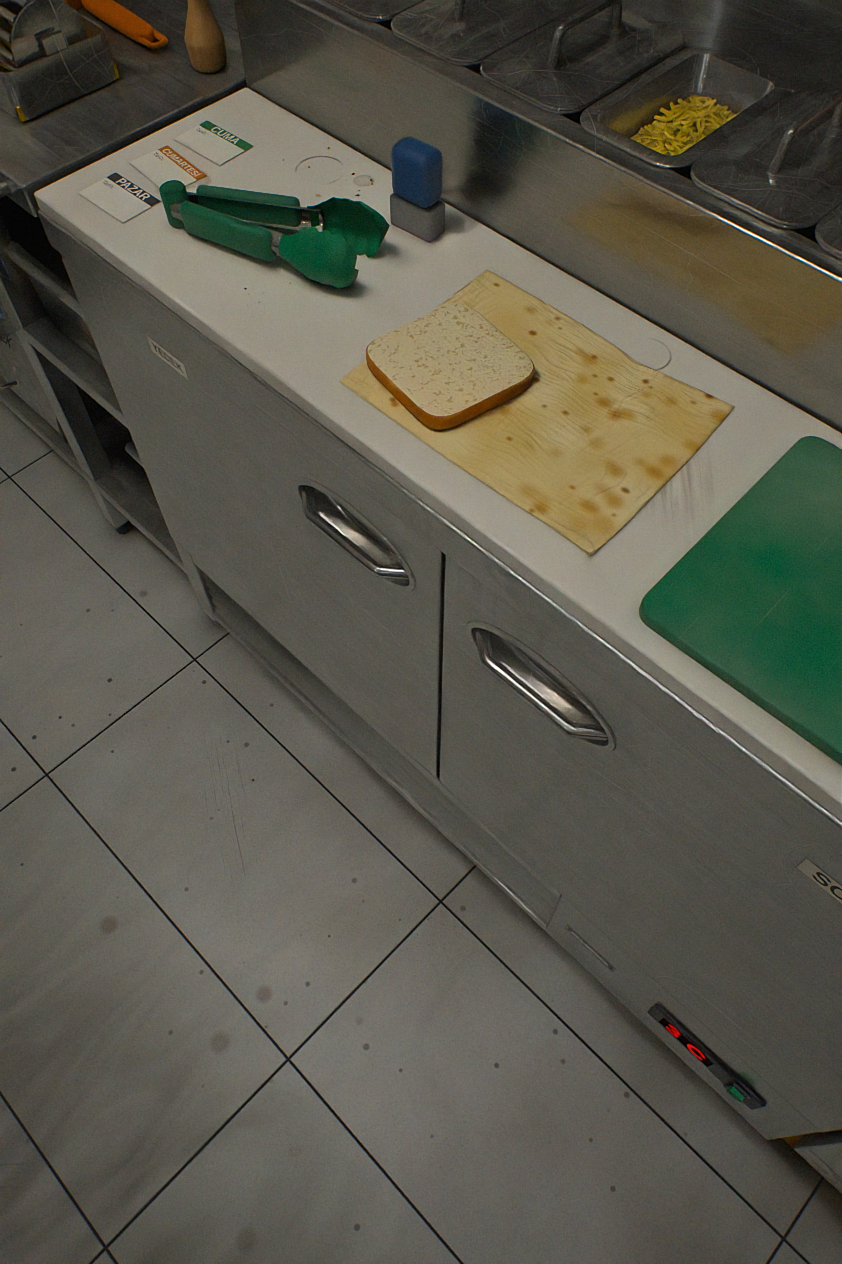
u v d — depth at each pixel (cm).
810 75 76.9
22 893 137.6
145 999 129.5
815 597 60.6
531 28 80.3
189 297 79.0
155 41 102.2
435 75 77.7
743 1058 95.6
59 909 136.3
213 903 136.7
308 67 88.6
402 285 79.7
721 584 61.2
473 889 137.6
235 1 90.3
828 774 55.3
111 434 165.0
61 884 138.3
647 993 106.0
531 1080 123.8
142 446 115.0
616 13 77.9
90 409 162.9
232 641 161.0
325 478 80.2
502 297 78.4
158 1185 117.6
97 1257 113.7
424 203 79.6
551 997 129.4
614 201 72.4
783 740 56.5
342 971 131.4
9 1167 118.7
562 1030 127.1
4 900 137.1
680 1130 120.5
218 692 155.6
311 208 80.0
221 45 96.6
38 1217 115.8
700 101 79.3
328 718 136.0
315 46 86.0
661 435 69.8
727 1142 119.8
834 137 70.3
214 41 95.7
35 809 144.7
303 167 89.2
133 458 161.9
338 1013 128.4
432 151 77.0
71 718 153.1
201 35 95.0
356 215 80.2
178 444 104.0
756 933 74.6
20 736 151.4
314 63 87.6
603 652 63.2
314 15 83.6
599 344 75.2
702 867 74.2
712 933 81.1
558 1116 121.5
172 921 135.4
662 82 77.2
